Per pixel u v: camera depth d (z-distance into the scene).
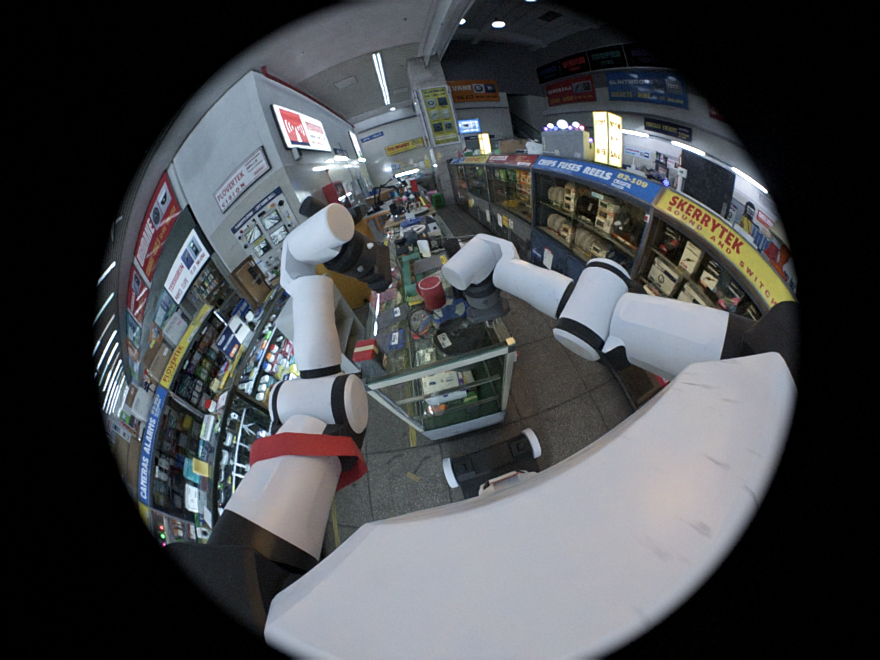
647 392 0.881
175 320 0.802
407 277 0.806
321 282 0.234
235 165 1.081
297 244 0.224
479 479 0.955
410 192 2.781
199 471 0.310
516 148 1.642
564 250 1.459
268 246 2.402
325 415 0.192
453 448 1.253
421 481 1.137
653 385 0.822
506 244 0.338
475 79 3.911
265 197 1.807
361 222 2.058
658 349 0.125
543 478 0.060
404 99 4.078
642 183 0.505
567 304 0.241
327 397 0.197
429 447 1.287
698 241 0.312
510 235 2.486
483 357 0.587
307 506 0.095
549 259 1.742
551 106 4.627
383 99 3.564
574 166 0.914
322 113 2.405
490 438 1.247
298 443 0.139
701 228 0.273
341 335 1.756
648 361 0.142
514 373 1.517
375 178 7.622
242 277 1.112
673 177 1.965
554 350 1.557
